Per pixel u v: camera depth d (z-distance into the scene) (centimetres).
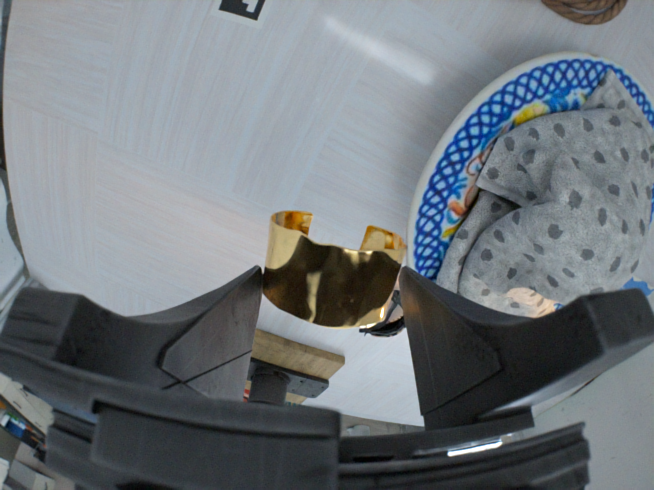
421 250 28.4
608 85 16.8
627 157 16.2
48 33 20.0
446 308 9.0
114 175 31.2
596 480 42.6
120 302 45.2
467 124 21.0
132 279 41.4
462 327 7.8
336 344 47.1
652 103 16.2
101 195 32.9
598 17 16.6
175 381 6.6
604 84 16.8
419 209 25.5
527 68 17.5
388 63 23.9
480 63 22.9
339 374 52.8
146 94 25.7
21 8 17.1
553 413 67.4
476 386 6.9
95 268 40.8
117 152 29.4
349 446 6.6
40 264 41.8
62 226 36.2
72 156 29.5
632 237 15.2
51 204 33.8
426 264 29.6
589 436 52.8
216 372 9.1
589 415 56.3
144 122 27.5
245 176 31.1
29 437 212.1
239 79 25.2
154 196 32.8
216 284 40.6
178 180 31.5
